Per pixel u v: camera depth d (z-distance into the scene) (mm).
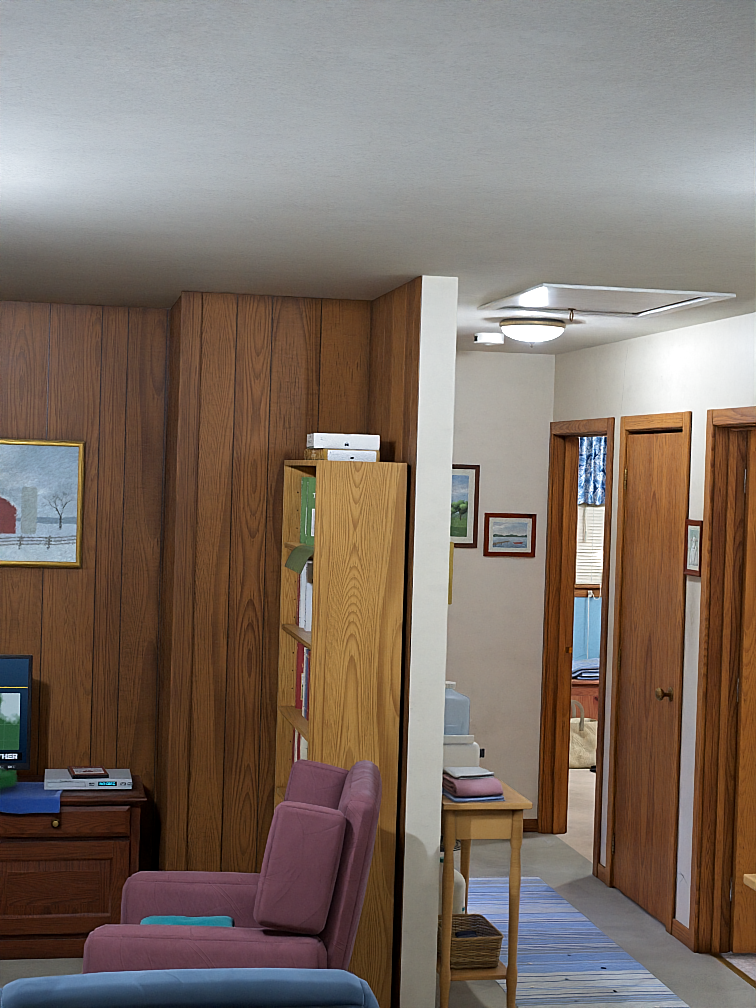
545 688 8446
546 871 7648
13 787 6166
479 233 4267
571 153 3174
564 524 8411
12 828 6021
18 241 4700
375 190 3661
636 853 7093
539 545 8456
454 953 5459
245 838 5987
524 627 8452
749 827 6371
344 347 6012
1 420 6470
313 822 4349
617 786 7352
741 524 6384
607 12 2205
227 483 5943
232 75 2625
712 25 2252
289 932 4385
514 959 5421
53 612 6526
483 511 8396
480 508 8393
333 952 4390
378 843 5272
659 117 2835
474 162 3296
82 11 2279
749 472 6341
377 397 5868
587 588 11133
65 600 6534
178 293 5993
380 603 5254
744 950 6380
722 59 2432
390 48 2427
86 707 6559
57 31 2389
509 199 3726
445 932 5373
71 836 6068
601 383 7716
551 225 4093
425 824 5259
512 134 3014
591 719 10497
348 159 3305
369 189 3650
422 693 5246
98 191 3790
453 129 2986
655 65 2479
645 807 7001
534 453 8439
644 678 7054
